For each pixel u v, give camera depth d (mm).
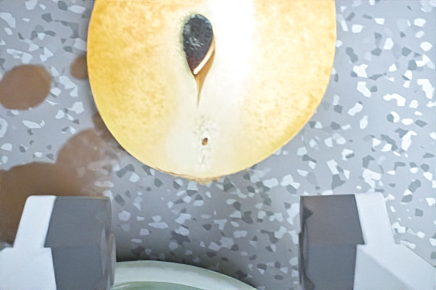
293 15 200
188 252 271
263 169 253
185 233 268
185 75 211
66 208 166
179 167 224
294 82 209
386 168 249
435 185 250
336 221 162
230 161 222
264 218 262
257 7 200
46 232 161
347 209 165
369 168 249
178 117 217
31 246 157
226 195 259
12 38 241
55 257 158
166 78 212
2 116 254
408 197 253
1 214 271
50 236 159
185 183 258
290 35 203
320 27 201
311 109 212
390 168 249
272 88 210
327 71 206
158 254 273
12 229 273
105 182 261
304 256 164
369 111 240
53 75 245
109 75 213
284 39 203
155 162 224
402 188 252
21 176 263
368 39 230
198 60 209
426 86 235
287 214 260
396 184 251
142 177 259
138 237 270
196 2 201
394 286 150
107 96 216
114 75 213
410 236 260
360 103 239
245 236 266
